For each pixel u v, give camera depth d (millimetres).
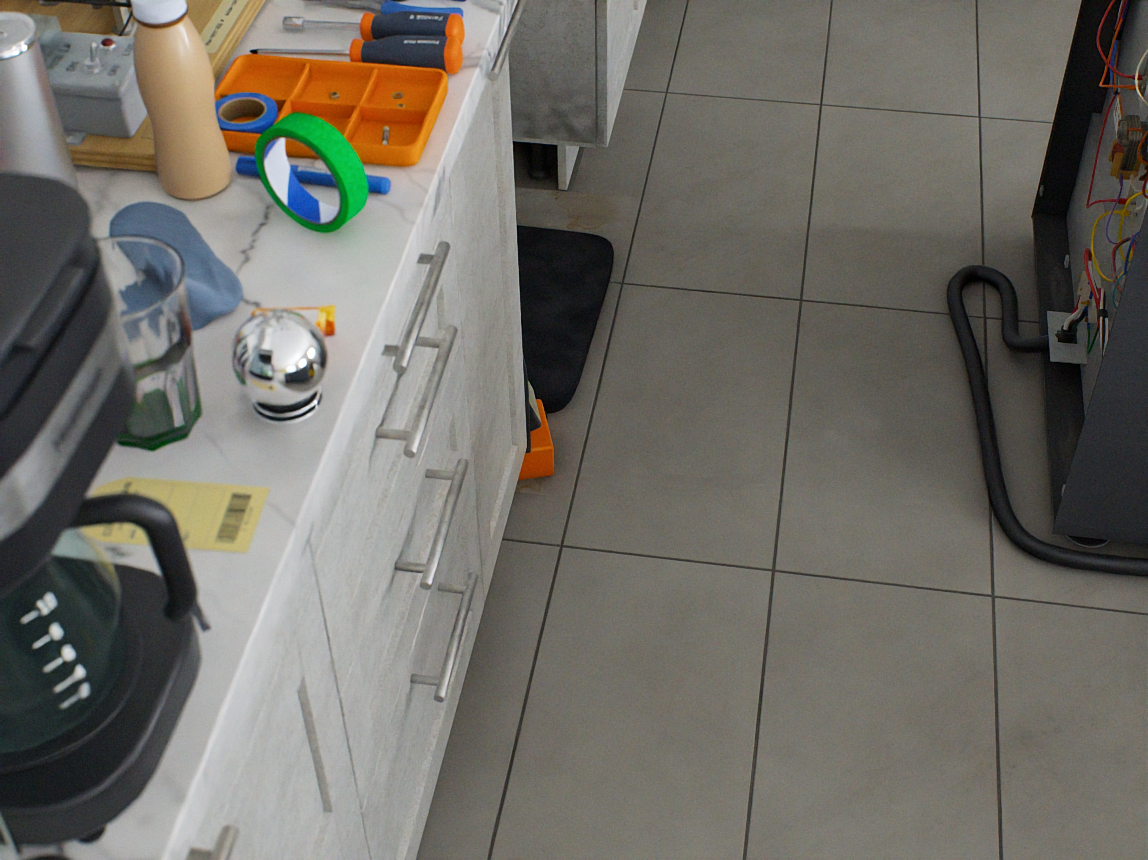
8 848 892
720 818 1957
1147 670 2114
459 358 1749
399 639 1604
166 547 866
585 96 2764
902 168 2953
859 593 2214
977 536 2289
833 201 2881
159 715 910
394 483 1512
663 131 3050
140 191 1346
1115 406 2066
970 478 2373
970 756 2018
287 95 1445
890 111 3092
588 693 2095
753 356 2577
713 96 3140
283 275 1262
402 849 1751
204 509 1077
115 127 1353
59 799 866
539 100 2785
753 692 2093
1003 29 3310
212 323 1220
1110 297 2303
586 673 2119
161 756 920
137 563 1044
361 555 1444
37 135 1273
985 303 2670
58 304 715
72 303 748
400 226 1307
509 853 1925
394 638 1604
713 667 2124
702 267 2746
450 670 1680
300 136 1238
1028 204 2868
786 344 2597
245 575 1035
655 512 2329
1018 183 2915
